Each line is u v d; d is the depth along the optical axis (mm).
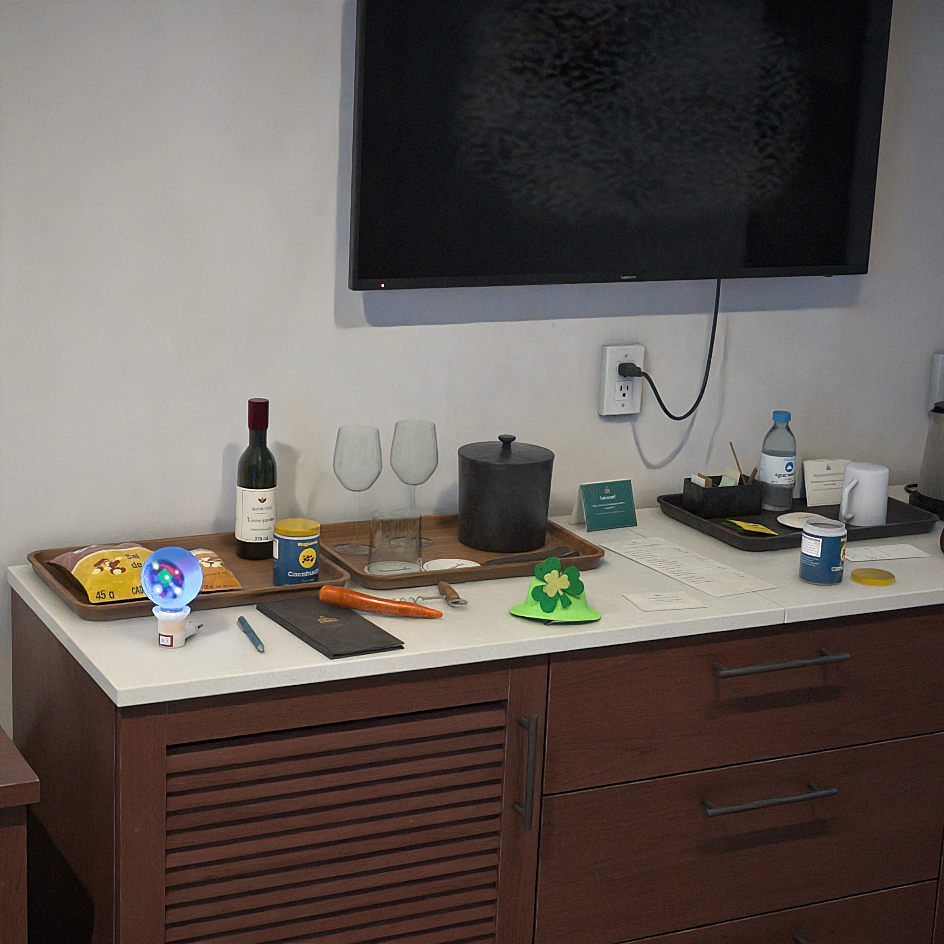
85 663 2595
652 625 2816
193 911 2613
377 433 3192
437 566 3016
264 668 2567
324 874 2688
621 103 3165
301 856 2667
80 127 2863
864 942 3165
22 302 2884
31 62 2810
